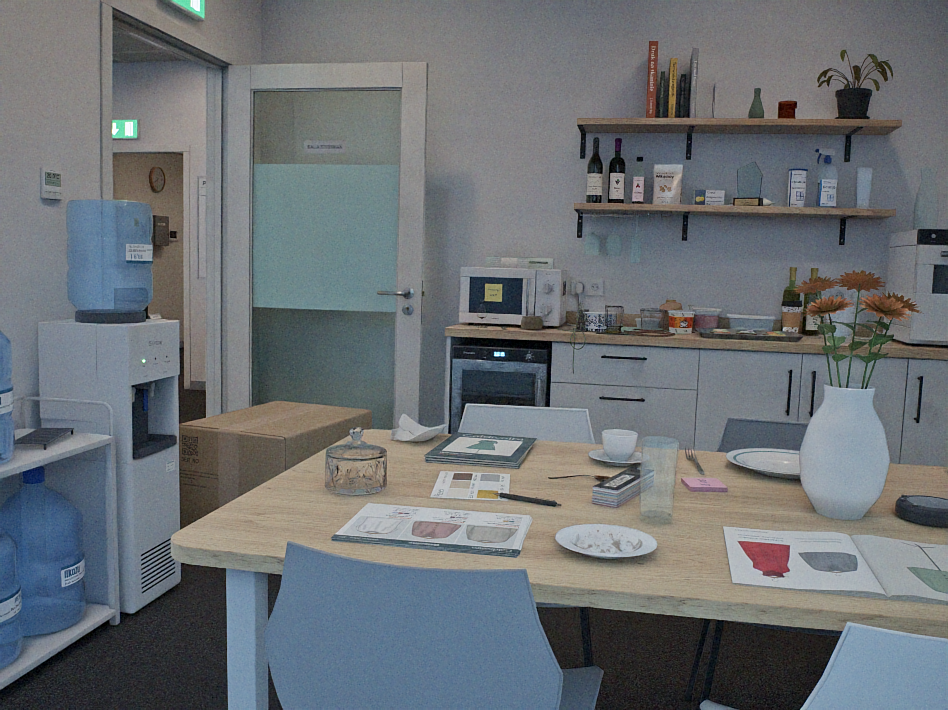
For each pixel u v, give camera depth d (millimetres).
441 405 4327
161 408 3002
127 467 2733
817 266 3909
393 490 1680
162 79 7441
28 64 2703
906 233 3495
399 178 3908
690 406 3515
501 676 1108
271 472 3263
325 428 3496
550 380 3779
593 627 2844
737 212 3734
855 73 3521
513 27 4071
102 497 2761
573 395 3605
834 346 1539
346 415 3709
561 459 1993
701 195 3802
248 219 4036
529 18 4052
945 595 1177
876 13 3751
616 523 1504
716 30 3893
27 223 2745
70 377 2740
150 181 10224
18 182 2693
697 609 1169
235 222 4048
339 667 1160
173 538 1351
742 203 3769
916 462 3361
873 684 934
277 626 1193
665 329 3863
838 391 1544
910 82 3753
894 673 923
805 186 3744
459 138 4175
